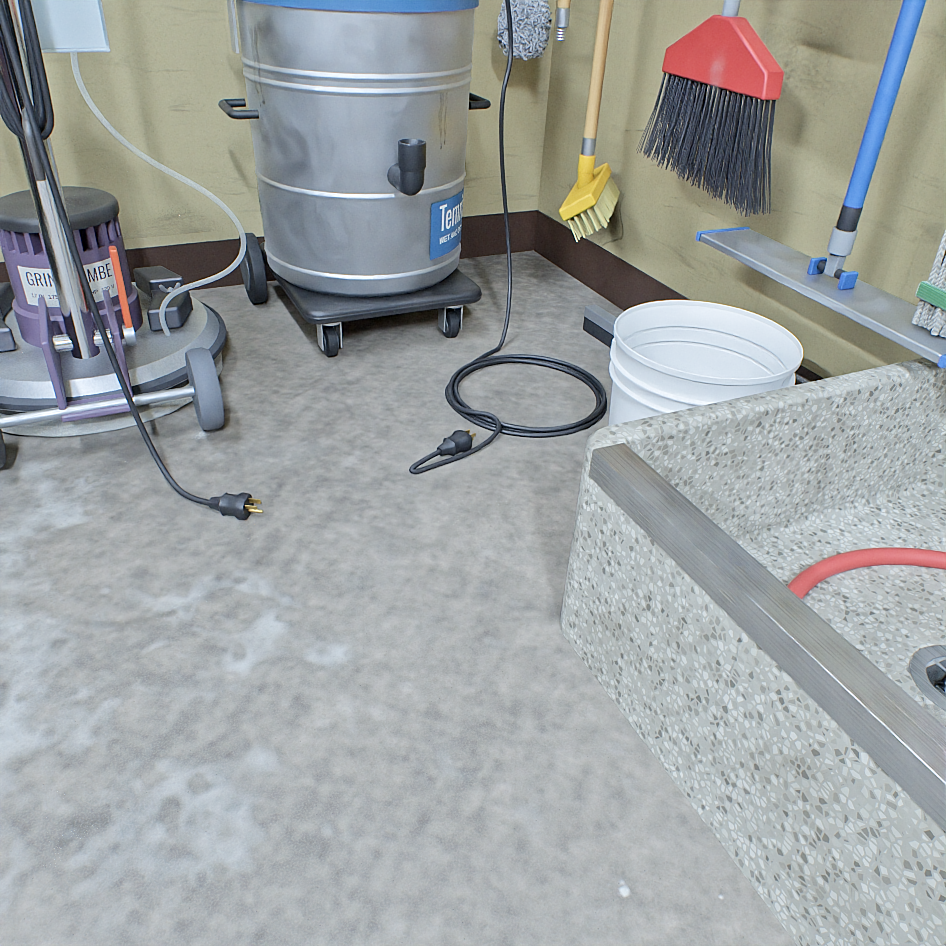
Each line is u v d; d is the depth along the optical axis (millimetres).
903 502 1065
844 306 1005
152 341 1308
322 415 1312
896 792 524
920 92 1039
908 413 995
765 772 644
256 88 1297
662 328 1178
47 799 729
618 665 826
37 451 1190
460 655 896
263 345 1514
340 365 1460
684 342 1194
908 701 538
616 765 787
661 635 741
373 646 901
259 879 678
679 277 1547
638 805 752
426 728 813
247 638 903
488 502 1135
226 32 1494
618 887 686
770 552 966
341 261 1391
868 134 966
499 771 775
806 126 1210
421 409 1342
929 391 990
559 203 1878
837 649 575
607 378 1465
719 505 926
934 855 507
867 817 553
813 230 1239
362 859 696
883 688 546
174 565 997
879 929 564
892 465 1040
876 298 1031
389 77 1230
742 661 642
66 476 1141
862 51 1101
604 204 1496
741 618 630
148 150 1543
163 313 1302
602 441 797
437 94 1290
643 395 1033
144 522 1064
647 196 1583
